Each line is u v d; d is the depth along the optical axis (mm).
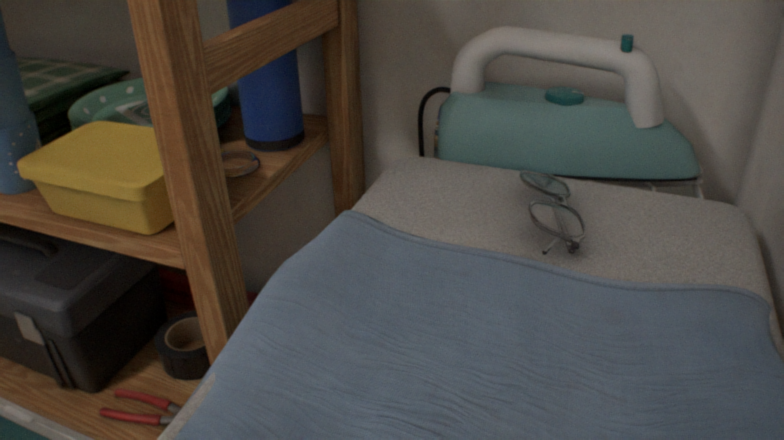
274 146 742
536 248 488
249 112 725
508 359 379
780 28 594
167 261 573
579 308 420
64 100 802
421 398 353
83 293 841
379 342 393
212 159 526
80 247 928
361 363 377
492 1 697
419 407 347
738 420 319
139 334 973
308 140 777
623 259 472
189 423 336
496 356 382
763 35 610
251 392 352
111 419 857
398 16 746
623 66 572
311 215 955
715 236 498
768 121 600
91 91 842
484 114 618
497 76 740
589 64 585
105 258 901
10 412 973
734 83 645
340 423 337
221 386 360
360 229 505
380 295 432
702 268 459
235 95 892
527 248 488
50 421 947
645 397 347
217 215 548
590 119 599
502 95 633
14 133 633
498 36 604
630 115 596
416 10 734
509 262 469
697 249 482
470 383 362
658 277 451
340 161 827
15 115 631
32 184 670
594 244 491
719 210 535
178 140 488
